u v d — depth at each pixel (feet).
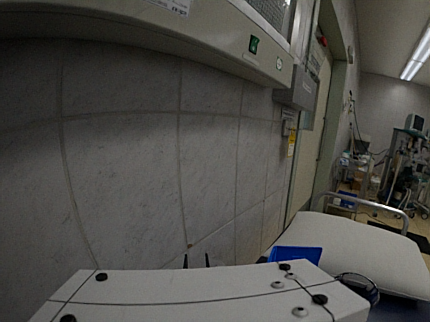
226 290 0.248
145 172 0.898
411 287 1.414
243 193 1.990
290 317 0.203
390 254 1.640
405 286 1.426
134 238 0.925
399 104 12.803
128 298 0.187
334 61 5.873
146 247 1.021
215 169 1.471
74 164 0.523
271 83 1.479
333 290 0.267
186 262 0.486
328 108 6.703
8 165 0.250
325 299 0.234
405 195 10.584
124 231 0.853
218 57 0.846
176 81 0.863
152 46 0.584
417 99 12.031
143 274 0.251
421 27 4.784
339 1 3.017
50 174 0.429
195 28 0.566
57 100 0.361
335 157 8.714
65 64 0.320
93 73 0.448
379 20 5.440
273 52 1.171
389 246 1.747
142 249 0.993
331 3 2.560
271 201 2.785
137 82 0.660
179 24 0.494
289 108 2.432
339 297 0.249
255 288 0.262
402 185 9.908
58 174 0.464
